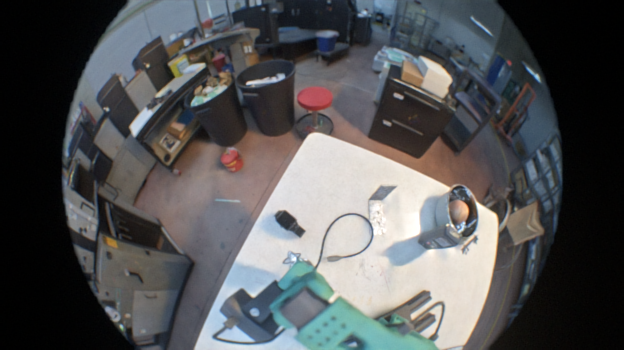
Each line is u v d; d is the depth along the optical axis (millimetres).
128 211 674
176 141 1406
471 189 1339
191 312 758
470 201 311
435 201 369
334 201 382
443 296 229
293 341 210
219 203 1336
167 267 683
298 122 1672
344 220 358
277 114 1408
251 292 273
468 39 2569
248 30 1085
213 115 1196
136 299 289
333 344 64
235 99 1320
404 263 298
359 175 415
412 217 353
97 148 489
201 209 1299
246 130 1721
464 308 180
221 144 1595
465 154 1605
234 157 1371
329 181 408
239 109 1456
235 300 120
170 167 1317
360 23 2930
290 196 389
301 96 1281
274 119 1450
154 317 382
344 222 356
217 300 250
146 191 1364
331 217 363
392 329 137
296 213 368
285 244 333
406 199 378
